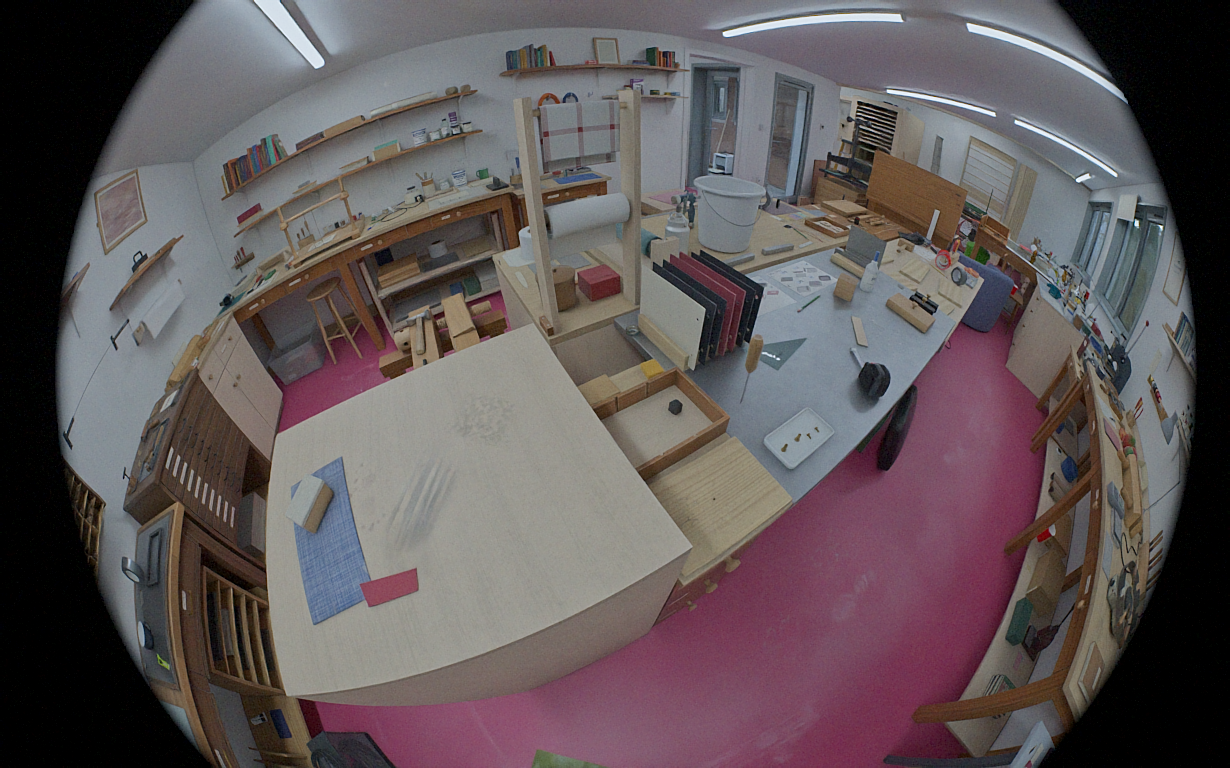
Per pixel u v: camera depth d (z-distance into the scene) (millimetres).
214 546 569
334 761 317
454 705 824
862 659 889
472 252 2530
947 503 1323
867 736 613
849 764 536
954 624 850
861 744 593
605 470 391
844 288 1080
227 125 826
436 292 2710
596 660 1009
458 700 468
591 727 820
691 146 4711
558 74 2269
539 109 623
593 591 292
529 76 2171
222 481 816
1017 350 1916
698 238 1508
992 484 1326
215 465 799
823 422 709
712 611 1151
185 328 977
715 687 922
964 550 1104
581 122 684
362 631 231
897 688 735
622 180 875
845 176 4034
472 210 2150
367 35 1026
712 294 771
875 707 706
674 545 325
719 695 896
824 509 1427
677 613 1155
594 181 2584
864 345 910
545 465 396
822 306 1063
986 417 1702
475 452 407
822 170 4225
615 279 1120
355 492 353
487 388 485
